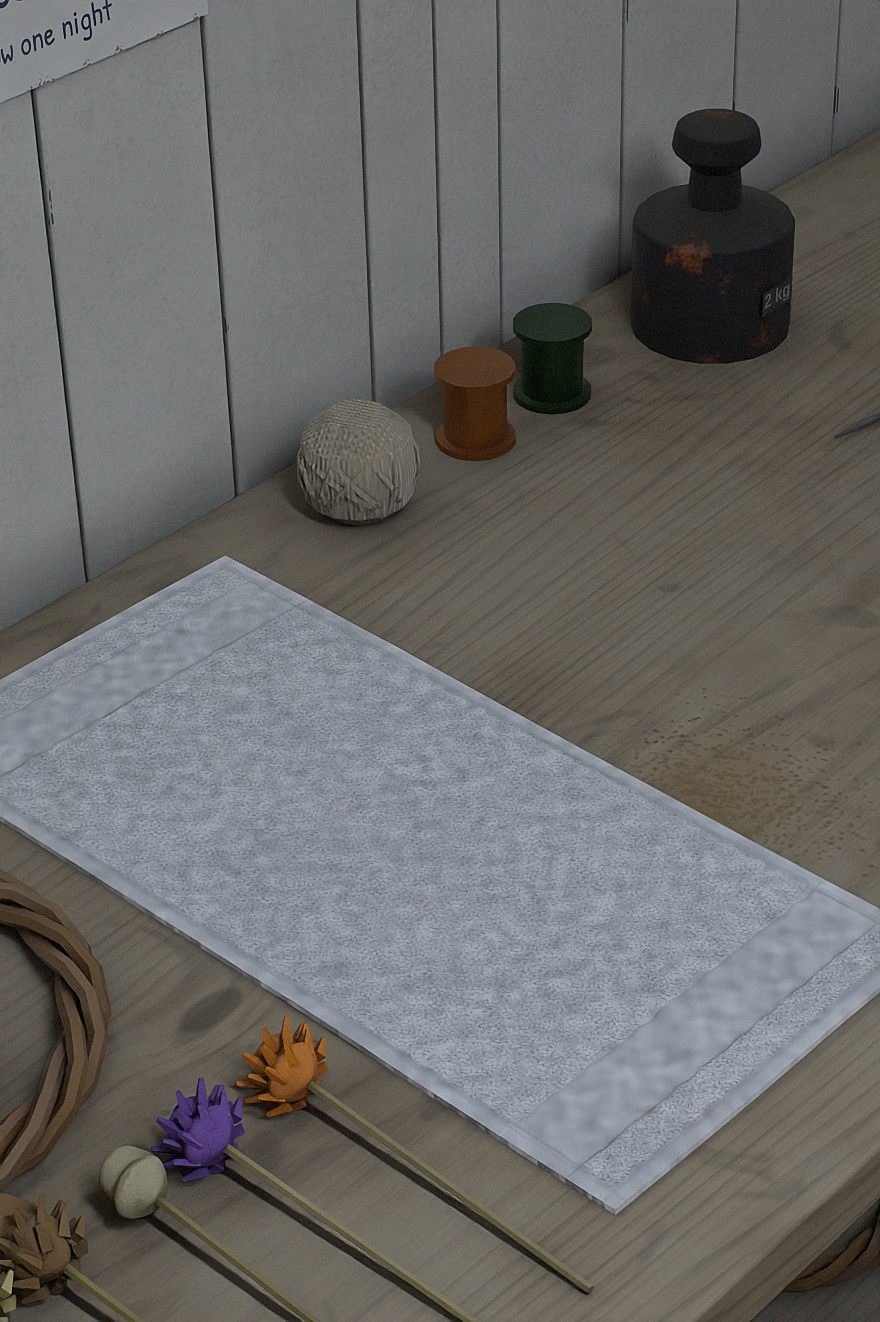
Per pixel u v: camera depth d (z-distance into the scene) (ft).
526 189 5.923
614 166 6.123
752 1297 3.954
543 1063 4.223
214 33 5.073
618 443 5.648
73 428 5.193
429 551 5.351
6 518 5.146
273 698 4.965
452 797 4.732
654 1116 4.130
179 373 5.343
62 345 5.094
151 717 4.931
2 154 4.808
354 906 4.515
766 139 6.522
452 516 5.447
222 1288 3.900
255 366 5.497
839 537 5.361
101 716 4.936
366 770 4.796
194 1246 3.963
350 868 4.591
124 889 4.563
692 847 4.615
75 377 5.141
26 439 5.108
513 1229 3.937
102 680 5.021
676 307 5.840
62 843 4.659
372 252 5.631
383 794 4.743
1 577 5.194
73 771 4.813
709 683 4.998
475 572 5.292
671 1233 3.964
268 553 5.357
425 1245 3.955
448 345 5.926
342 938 4.454
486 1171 4.066
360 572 5.300
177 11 4.967
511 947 4.429
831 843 4.636
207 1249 3.958
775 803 4.722
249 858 4.617
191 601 5.213
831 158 6.645
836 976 4.360
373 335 5.737
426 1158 4.089
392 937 4.454
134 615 5.180
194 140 5.138
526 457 5.613
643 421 5.713
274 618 5.163
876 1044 4.259
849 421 5.697
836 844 4.636
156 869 4.601
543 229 6.019
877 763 4.805
